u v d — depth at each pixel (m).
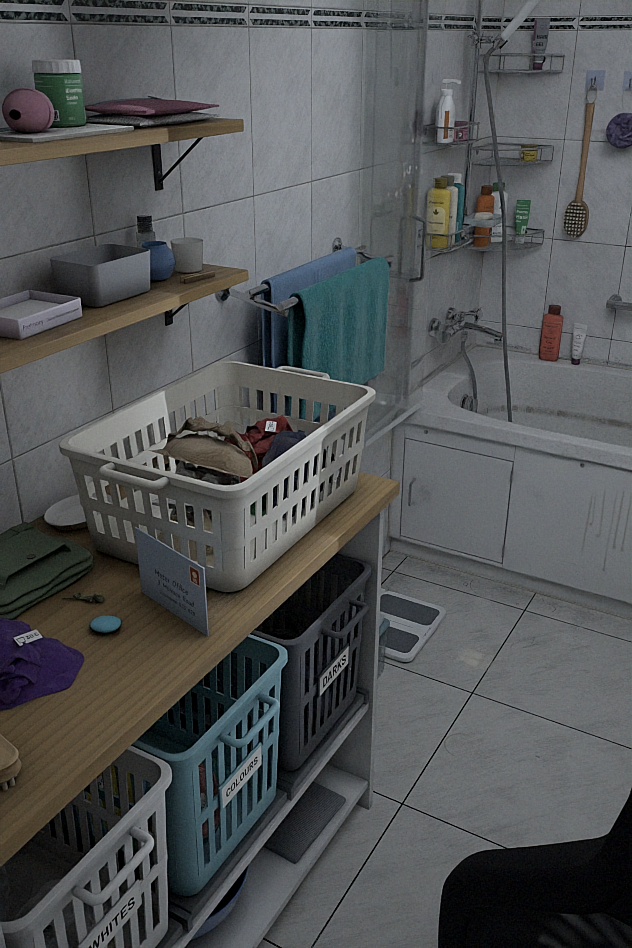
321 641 1.665
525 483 2.758
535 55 2.825
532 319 3.310
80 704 1.143
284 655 1.531
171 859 1.438
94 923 1.322
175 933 1.427
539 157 3.078
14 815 0.981
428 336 3.024
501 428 2.717
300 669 1.614
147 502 1.348
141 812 1.234
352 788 2.035
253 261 2.007
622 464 2.565
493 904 0.656
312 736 1.752
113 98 1.528
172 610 1.320
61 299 1.382
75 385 1.601
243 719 1.459
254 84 1.865
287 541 1.457
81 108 1.335
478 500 2.865
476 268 3.287
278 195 2.036
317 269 2.079
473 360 3.288
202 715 1.719
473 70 2.705
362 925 1.824
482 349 3.405
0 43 1.310
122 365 1.699
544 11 2.898
